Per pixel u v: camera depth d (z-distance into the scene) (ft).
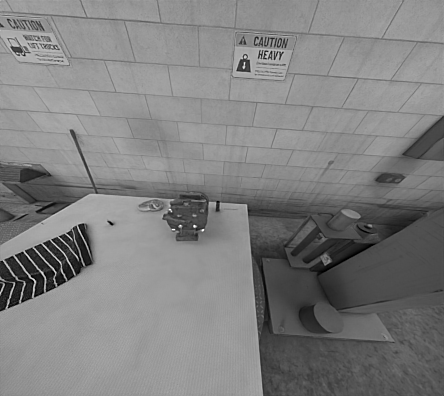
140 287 1.893
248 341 1.516
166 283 1.955
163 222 2.950
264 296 3.699
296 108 3.501
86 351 1.387
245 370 1.346
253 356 1.426
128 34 2.758
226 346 1.474
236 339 1.523
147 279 1.984
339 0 2.366
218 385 1.264
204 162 4.737
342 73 3.005
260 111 3.586
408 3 2.354
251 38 2.709
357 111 3.483
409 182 4.903
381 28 2.553
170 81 3.245
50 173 5.425
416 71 2.928
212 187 5.527
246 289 1.951
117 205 3.333
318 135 3.934
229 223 3.044
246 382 1.287
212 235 2.732
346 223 2.825
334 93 3.253
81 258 2.118
